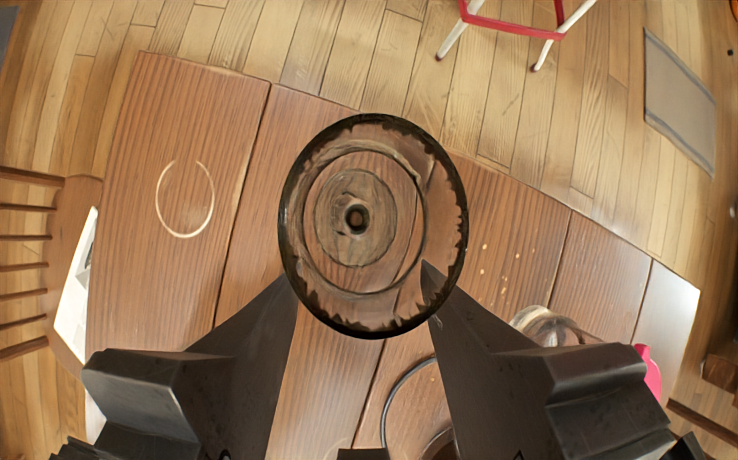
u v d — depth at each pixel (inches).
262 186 8.76
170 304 8.89
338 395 9.22
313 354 9.11
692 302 9.58
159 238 8.75
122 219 8.67
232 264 8.88
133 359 1.99
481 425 2.88
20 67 34.07
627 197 38.57
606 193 38.41
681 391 41.93
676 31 36.92
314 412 9.24
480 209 8.97
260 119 8.71
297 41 35.97
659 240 39.30
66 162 35.77
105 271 8.75
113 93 35.45
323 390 9.20
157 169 8.61
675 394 41.86
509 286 9.15
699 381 42.15
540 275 9.17
